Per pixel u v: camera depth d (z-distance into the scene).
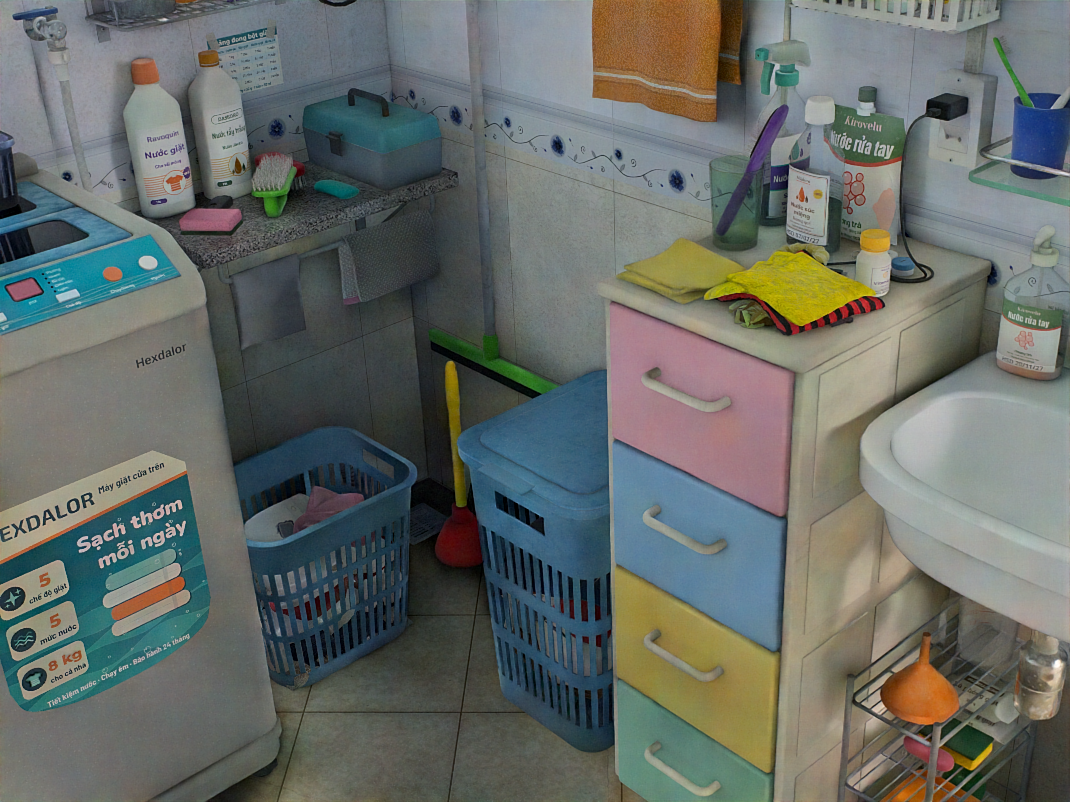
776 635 1.953
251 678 2.365
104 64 2.486
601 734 2.488
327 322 3.018
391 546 2.704
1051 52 1.800
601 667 2.449
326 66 2.801
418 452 3.333
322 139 2.746
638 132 2.422
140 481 2.083
